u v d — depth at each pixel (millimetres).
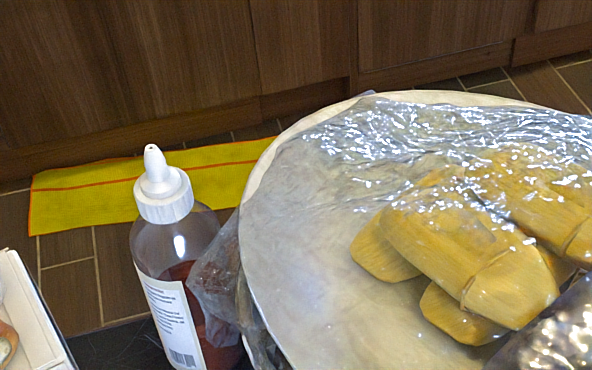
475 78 2285
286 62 2012
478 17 2070
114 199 2045
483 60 2280
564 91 2216
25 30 1771
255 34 1930
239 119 2181
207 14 1858
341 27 1980
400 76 2242
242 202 515
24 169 2114
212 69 1969
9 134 1951
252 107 2163
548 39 2268
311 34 1972
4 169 2097
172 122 2129
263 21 1910
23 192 2095
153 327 654
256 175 534
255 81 2028
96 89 1924
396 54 2085
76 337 653
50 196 2067
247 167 2092
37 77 1861
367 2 1949
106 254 1925
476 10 2052
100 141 2112
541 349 376
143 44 1870
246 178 2063
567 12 2136
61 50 1827
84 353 642
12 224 2017
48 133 1978
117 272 1883
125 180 2091
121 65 1895
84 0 1756
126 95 1958
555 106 2176
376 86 2245
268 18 1908
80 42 1825
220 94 2029
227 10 1864
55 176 2113
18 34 1773
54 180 2104
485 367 379
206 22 1872
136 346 643
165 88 1973
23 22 1757
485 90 2245
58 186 2091
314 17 1939
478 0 2032
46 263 1919
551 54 2311
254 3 1869
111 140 2119
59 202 2051
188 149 2153
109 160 2153
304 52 2004
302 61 2022
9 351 407
